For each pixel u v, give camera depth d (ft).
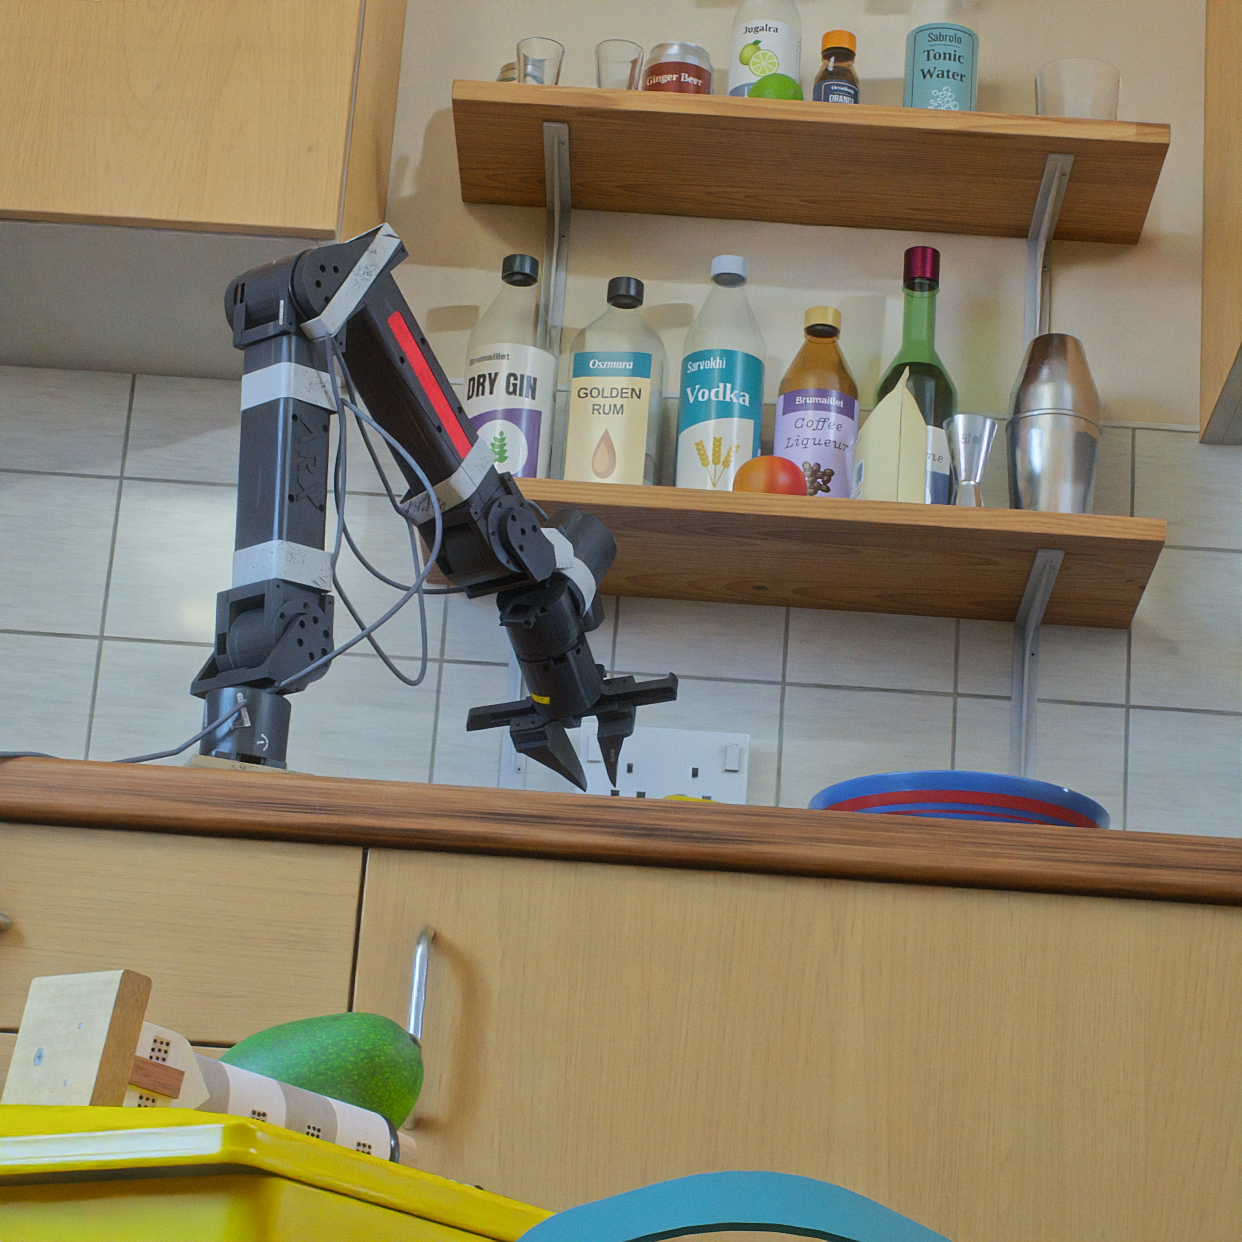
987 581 9.371
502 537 8.372
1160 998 7.315
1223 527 9.767
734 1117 7.231
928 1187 7.182
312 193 8.962
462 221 10.093
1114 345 9.959
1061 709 9.588
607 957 7.346
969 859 7.347
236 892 7.394
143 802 7.391
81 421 9.879
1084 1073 7.262
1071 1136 7.217
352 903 7.385
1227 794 9.506
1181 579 9.715
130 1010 3.702
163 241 9.050
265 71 9.080
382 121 9.838
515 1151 7.208
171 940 7.359
